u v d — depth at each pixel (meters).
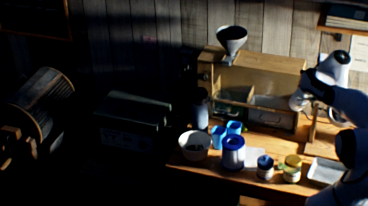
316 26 2.342
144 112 2.782
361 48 2.506
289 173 2.335
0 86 3.491
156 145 2.760
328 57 2.007
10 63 3.344
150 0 2.754
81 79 3.214
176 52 2.877
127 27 2.894
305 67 2.664
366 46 2.492
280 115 2.640
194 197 3.350
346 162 1.644
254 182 2.397
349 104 1.721
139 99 2.878
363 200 1.709
